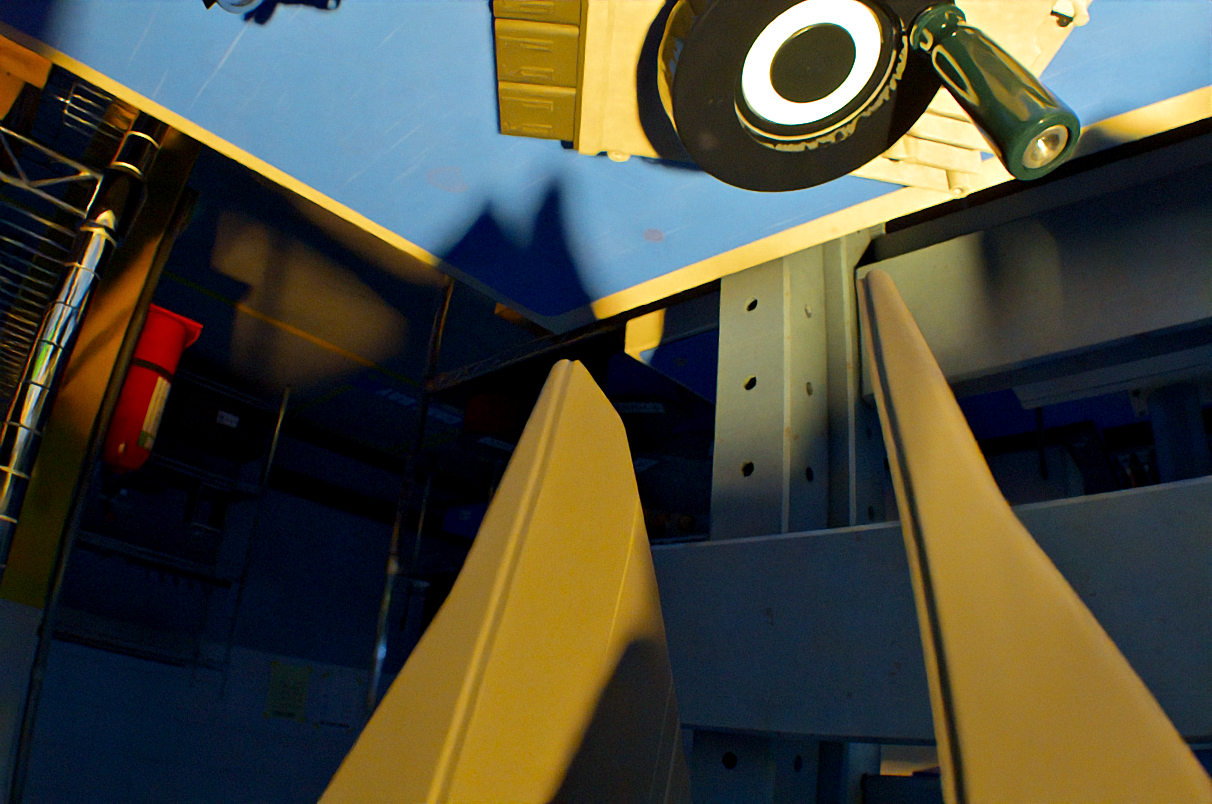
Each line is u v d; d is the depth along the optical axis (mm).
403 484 1554
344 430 3877
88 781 2640
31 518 1001
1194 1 215
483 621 59
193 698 3093
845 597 308
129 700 2874
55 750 2575
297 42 303
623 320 1739
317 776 3441
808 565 327
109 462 1180
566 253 449
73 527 1062
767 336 418
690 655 353
